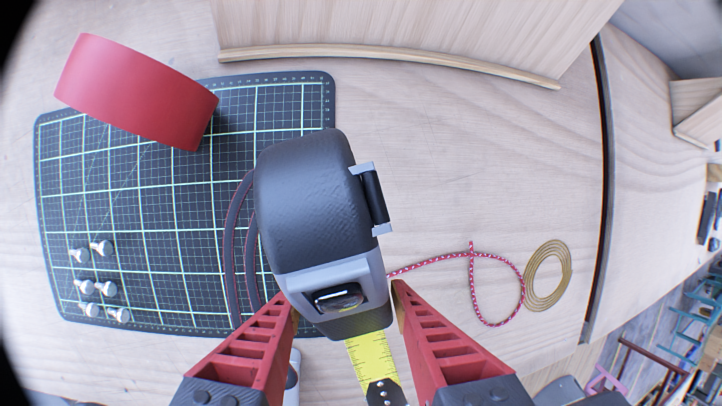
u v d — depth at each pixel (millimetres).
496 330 369
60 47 183
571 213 381
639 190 436
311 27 244
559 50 283
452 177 326
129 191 239
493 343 371
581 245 396
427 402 60
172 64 238
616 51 390
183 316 267
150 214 248
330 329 98
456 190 329
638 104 418
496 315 365
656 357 1346
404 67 300
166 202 253
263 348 68
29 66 170
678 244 539
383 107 300
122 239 240
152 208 249
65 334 220
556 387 522
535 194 358
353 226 72
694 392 3622
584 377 591
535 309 384
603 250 438
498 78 328
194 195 260
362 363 121
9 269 186
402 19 249
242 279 281
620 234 428
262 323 82
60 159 204
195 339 275
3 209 178
